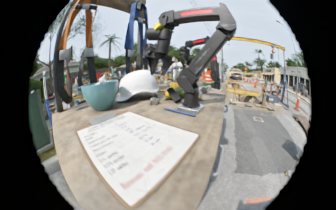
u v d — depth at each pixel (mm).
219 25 279
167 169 157
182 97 614
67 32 255
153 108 454
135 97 642
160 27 382
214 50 317
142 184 125
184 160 181
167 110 431
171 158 182
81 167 132
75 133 233
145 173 146
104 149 191
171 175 148
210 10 272
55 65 304
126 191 109
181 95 591
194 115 365
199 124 315
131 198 99
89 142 204
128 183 124
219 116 364
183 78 383
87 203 67
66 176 94
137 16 662
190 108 407
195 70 368
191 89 380
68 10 203
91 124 285
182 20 342
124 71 10649
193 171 154
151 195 111
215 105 484
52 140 878
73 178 99
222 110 420
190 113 378
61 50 272
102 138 227
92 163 147
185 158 186
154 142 229
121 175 136
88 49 408
